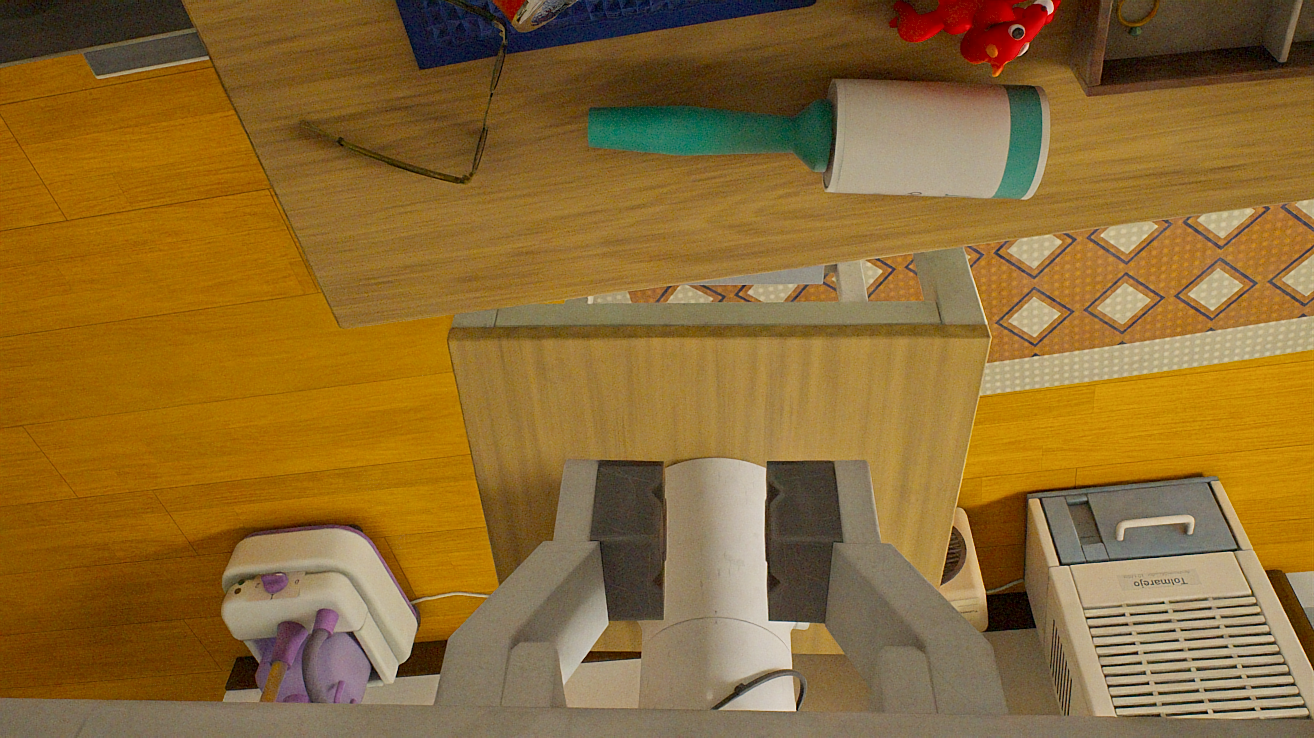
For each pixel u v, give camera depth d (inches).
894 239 25.28
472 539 81.59
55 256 66.04
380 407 73.08
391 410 73.22
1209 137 23.23
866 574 5.39
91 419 75.10
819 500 5.81
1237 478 73.74
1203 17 21.30
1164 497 72.28
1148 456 72.78
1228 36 21.53
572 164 24.37
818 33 22.13
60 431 76.02
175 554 84.40
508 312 31.65
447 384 71.43
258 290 67.04
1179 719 4.41
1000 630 80.78
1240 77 20.93
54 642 93.02
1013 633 80.54
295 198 25.30
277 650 76.33
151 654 93.53
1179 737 4.30
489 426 32.83
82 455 77.52
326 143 24.31
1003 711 4.74
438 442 75.01
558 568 5.50
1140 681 62.78
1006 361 67.85
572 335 30.59
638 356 30.76
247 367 71.26
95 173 62.04
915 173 21.51
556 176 24.60
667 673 28.67
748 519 32.09
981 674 4.88
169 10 36.06
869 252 25.55
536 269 26.31
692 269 26.10
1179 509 71.31
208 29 22.67
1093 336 66.25
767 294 65.32
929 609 5.18
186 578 86.33
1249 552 67.74
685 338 30.30
